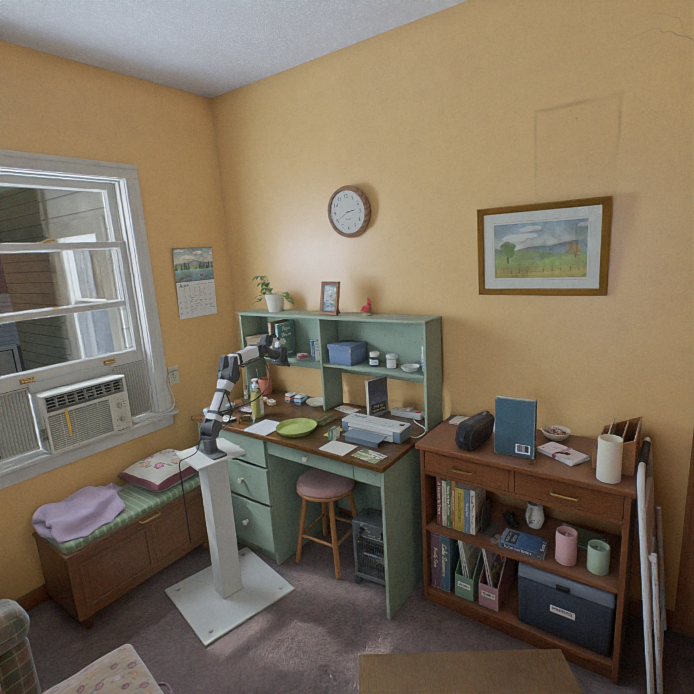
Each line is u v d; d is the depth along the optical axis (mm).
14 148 2060
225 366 2223
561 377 1978
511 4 1802
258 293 2978
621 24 1616
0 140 2016
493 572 2019
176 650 1959
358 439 2102
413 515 2160
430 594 2138
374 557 2350
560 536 1749
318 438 2194
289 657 1892
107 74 2358
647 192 1670
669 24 1542
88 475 2433
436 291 2239
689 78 1540
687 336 1688
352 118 2316
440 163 2098
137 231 2535
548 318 1960
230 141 2848
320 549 2567
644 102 1623
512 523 2039
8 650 1387
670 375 1743
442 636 1949
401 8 1926
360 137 2311
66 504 2175
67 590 2038
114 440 2518
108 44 2087
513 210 1921
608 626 1691
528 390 2073
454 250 2143
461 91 1980
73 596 2006
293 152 2578
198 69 2421
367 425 2154
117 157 2430
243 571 2407
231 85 2675
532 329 2008
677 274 1667
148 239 2605
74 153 2260
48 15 1817
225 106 2812
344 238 2494
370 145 2288
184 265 2779
